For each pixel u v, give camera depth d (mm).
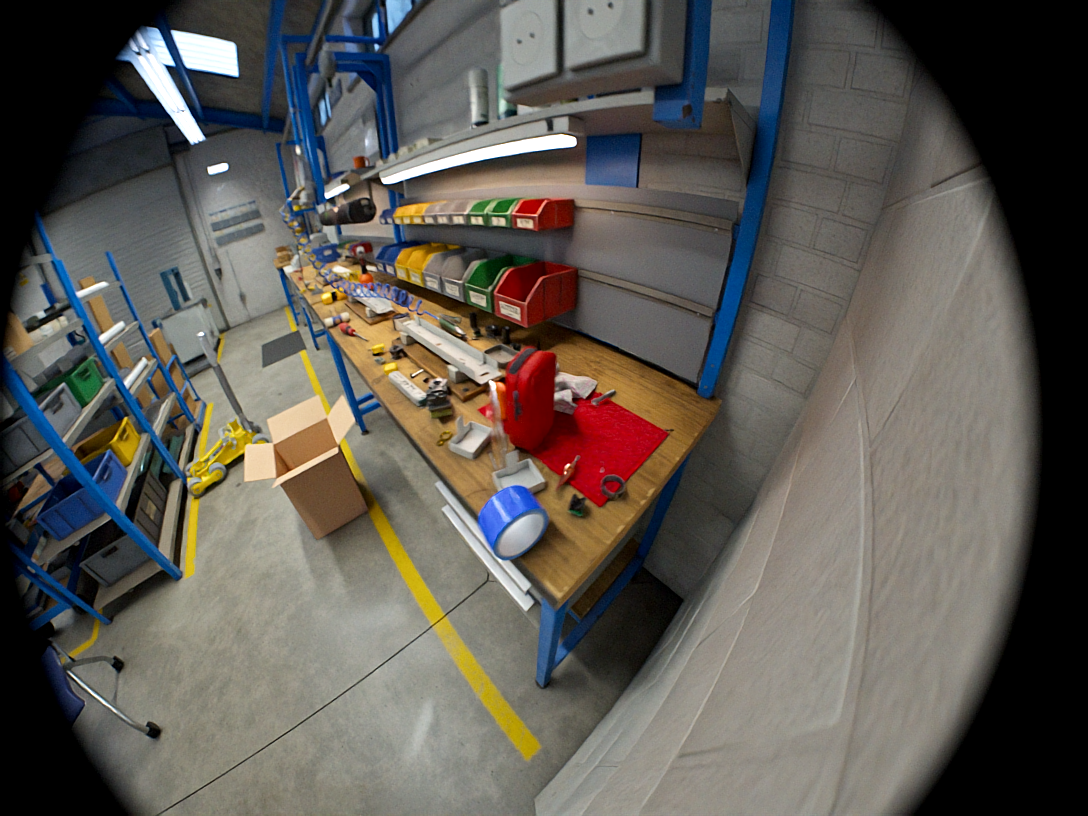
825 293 503
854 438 212
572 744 865
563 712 947
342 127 2036
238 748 735
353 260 2735
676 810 130
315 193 1392
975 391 68
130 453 1176
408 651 1110
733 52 410
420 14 933
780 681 134
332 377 2823
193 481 1606
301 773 730
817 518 223
